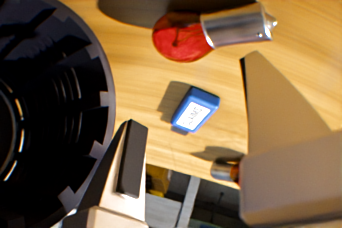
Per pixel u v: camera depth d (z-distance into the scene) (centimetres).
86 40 10.1
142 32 9.9
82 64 11.4
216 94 13.4
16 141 18.2
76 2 8.3
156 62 12.0
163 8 8.1
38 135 16.6
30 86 14.2
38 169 15.2
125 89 15.5
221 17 6.6
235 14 6.3
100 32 10.4
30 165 16.3
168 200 113.1
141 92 15.4
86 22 9.7
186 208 111.4
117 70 13.6
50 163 14.5
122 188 8.1
